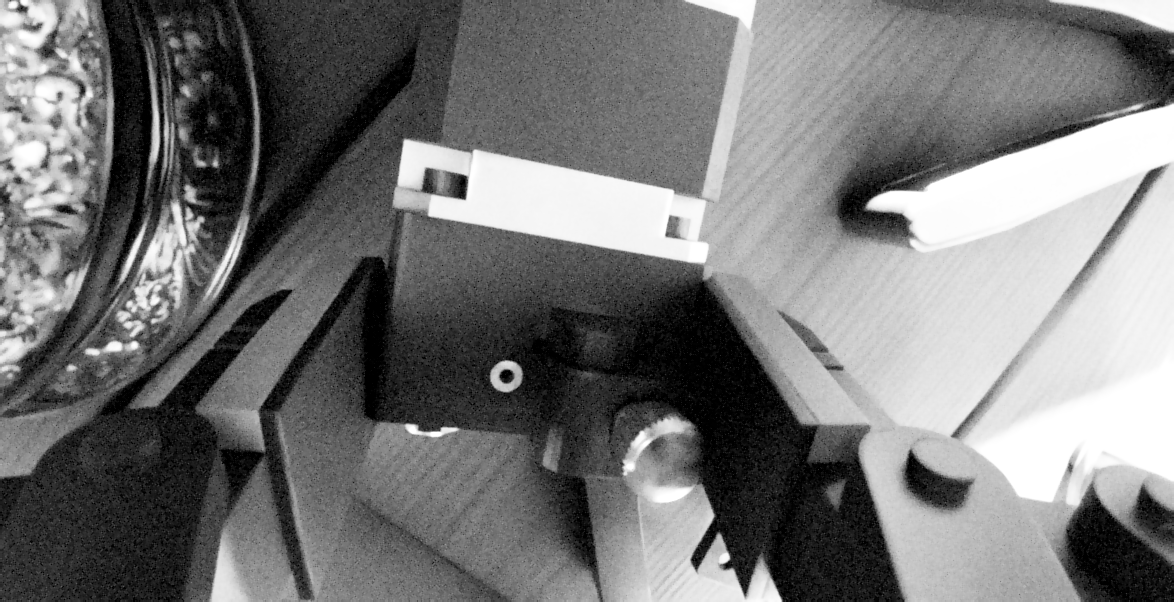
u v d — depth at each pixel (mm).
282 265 108
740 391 62
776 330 65
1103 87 144
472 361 72
